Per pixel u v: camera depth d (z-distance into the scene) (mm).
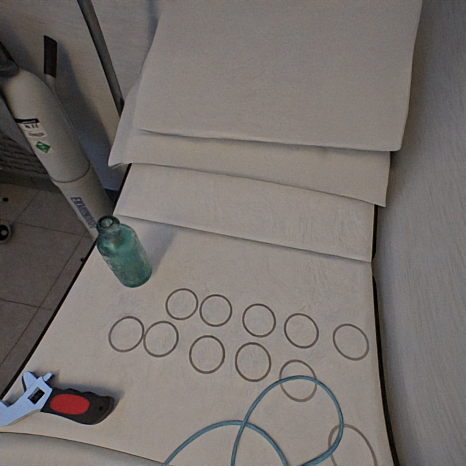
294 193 629
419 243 464
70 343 483
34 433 421
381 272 579
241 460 400
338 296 531
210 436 414
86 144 1305
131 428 419
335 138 486
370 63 533
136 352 476
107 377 455
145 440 412
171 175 660
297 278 550
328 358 472
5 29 984
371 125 487
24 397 429
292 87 531
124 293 532
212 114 524
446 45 541
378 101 503
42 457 408
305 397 441
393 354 480
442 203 427
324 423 423
